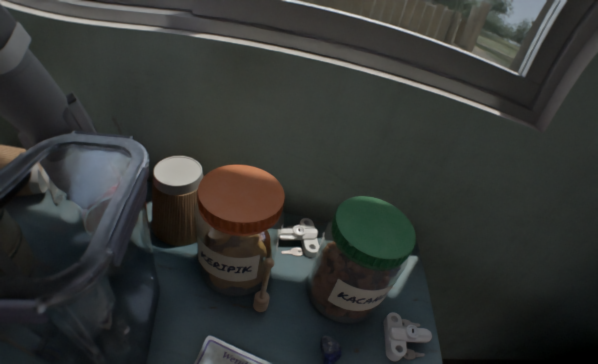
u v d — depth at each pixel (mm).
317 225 566
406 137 485
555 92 432
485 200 549
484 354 997
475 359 1027
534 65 421
